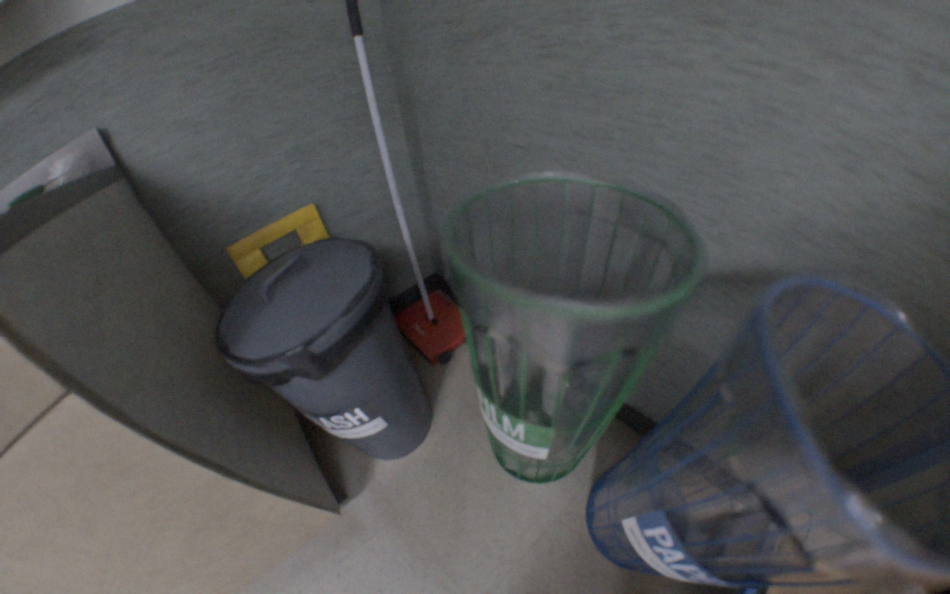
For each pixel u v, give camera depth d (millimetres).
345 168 760
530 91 458
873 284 208
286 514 416
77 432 128
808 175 228
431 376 977
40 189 143
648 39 278
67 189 173
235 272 651
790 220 270
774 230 293
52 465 103
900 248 168
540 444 434
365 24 565
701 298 435
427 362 1022
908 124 114
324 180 732
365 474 729
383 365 527
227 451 333
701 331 465
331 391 446
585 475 700
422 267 1183
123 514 174
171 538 237
